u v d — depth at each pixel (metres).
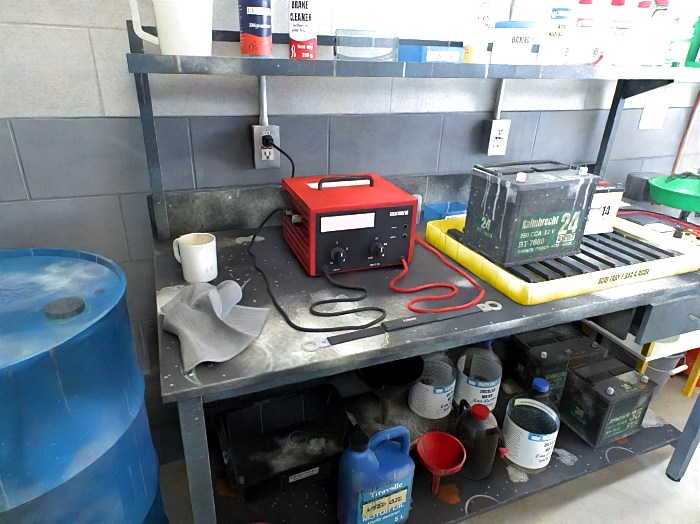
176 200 1.290
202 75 1.219
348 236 1.084
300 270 1.148
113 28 1.111
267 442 1.552
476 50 1.289
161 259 1.178
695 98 1.930
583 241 1.317
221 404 1.662
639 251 1.282
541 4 1.501
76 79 1.124
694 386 2.092
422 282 1.112
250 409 1.551
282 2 1.221
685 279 1.178
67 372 0.877
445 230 1.381
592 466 1.517
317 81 1.334
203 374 0.777
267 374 0.789
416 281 1.116
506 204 1.090
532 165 1.233
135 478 1.124
